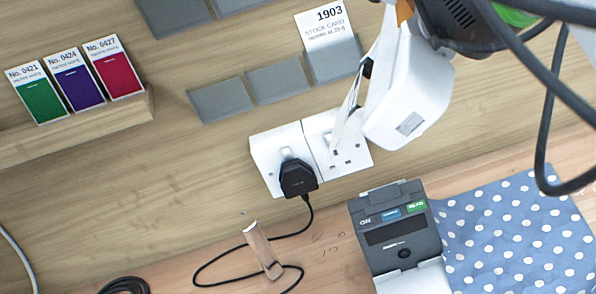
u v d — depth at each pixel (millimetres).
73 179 954
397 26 685
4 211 966
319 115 964
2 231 982
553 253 951
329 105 962
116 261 1077
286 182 967
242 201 1048
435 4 594
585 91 1046
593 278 904
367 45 909
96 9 799
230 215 1063
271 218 1086
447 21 597
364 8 872
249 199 1049
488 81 993
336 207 1089
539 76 352
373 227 903
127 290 1071
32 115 857
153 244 1069
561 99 342
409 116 622
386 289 963
